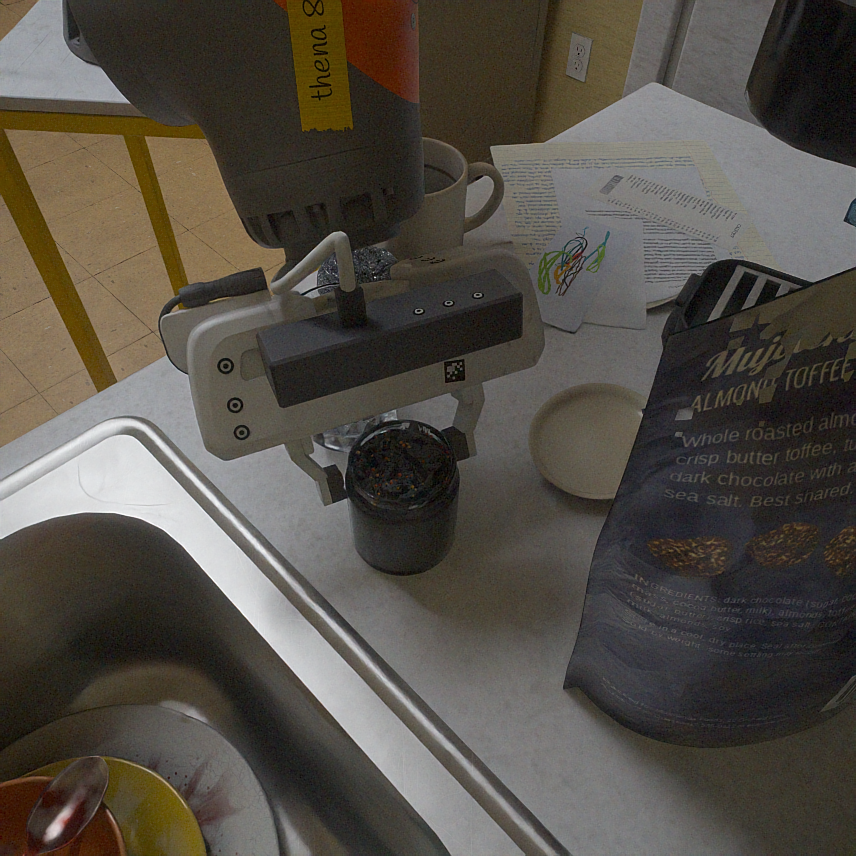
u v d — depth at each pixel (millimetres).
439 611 454
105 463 519
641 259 672
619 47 1954
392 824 437
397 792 390
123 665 620
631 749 405
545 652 439
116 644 608
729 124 828
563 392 551
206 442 387
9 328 1918
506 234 695
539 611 455
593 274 654
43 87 799
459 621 450
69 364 1841
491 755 402
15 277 2045
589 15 1967
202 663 620
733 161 780
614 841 377
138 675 623
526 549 483
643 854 374
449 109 1922
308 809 562
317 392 342
